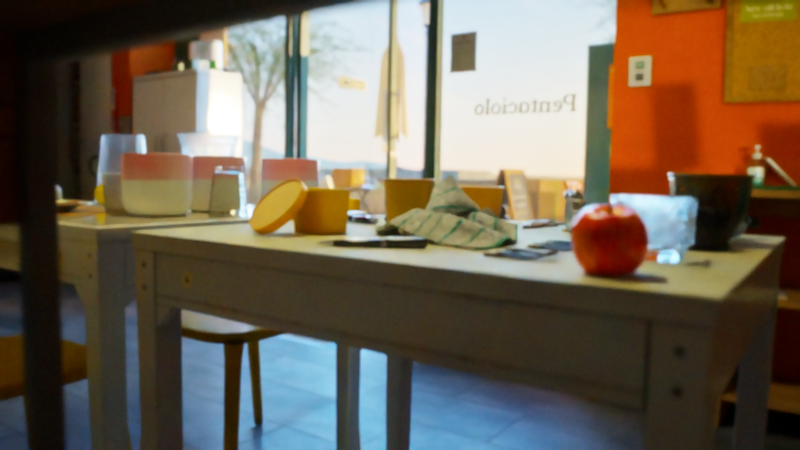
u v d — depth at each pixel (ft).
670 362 1.712
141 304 3.141
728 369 1.988
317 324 2.469
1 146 1.616
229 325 5.454
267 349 10.079
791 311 7.541
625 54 8.531
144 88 14.937
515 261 2.286
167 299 3.026
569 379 1.889
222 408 7.490
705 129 8.005
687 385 1.689
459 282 2.071
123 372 3.522
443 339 2.141
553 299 1.888
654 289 1.745
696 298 1.658
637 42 8.430
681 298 1.678
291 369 9.073
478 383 8.608
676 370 1.704
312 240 2.879
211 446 6.426
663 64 8.255
